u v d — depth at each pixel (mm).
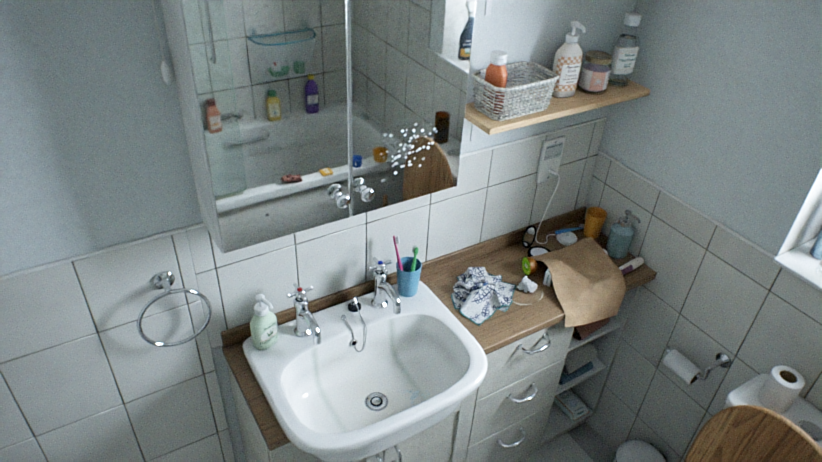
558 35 1661
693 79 1662
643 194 1912
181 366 1579
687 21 1629
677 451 2094
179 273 1425
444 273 1895
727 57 1562
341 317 1667
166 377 1572
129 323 1426
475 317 1743
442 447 1882
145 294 1406
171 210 1337
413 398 1641
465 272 1886
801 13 1381
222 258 1465
